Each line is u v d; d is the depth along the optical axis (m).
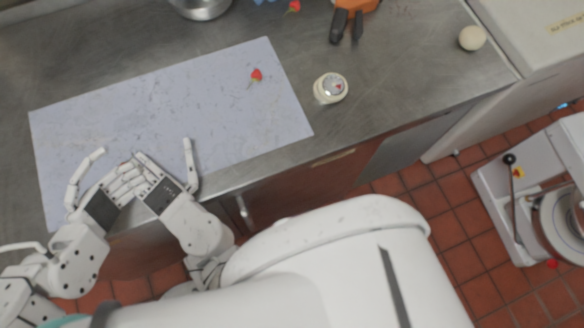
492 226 1.637
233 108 0.844
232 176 0.785
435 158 1.628
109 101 0.841
